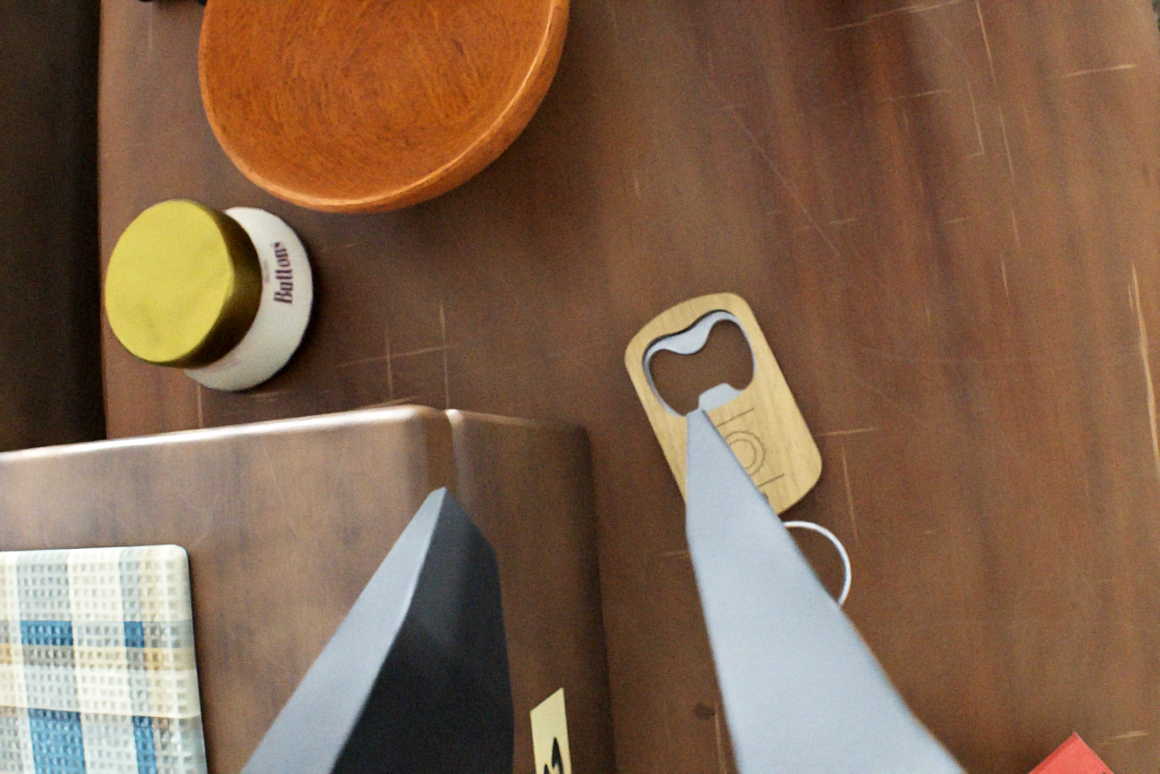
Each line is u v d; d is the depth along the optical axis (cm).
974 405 27.4
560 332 31.1
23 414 39.3
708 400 29.3
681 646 29.2
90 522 22.0
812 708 5.4
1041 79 27.4
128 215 36.6
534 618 24.3
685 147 30.4
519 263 31.6
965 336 27.6
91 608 21.1
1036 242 27.2
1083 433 26.4
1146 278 26.2
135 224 30.5
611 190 30.9
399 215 33.0
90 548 21.9
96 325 48.9
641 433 30.1
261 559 20.5
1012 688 26.4
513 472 24.1
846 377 28.5
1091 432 26.3
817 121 29.2
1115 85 26.7
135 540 21.5
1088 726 25.7
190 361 29.9
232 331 30.0
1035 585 26.5
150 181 36.4
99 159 37.4
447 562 8.6
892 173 28.5
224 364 31.9
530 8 30.2
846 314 28.6
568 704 25.9
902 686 27.3
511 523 23.6
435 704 7.8
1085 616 26.0
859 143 28.8
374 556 19.7
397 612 7.7
